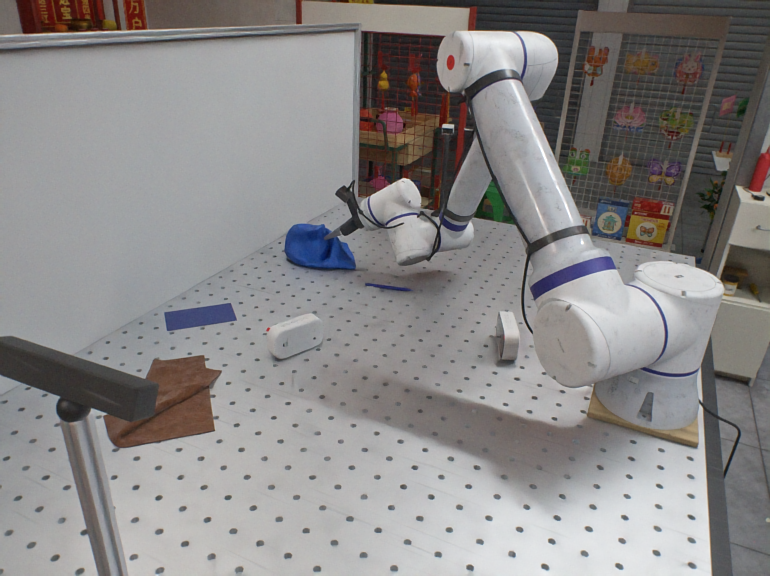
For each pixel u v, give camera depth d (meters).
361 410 1.191
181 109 1.475
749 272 2.918
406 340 1.441
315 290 1.668
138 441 1.082
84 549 0.873
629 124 4.036
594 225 4.278
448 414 1.189
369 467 1.047
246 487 0.994
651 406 1.162
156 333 1.429
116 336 1.410
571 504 0.986
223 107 1.615
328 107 2.128
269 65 1.762
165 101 1.422
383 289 1.690
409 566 0.867
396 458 1.070
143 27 3.885
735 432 2.552
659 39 6.306
